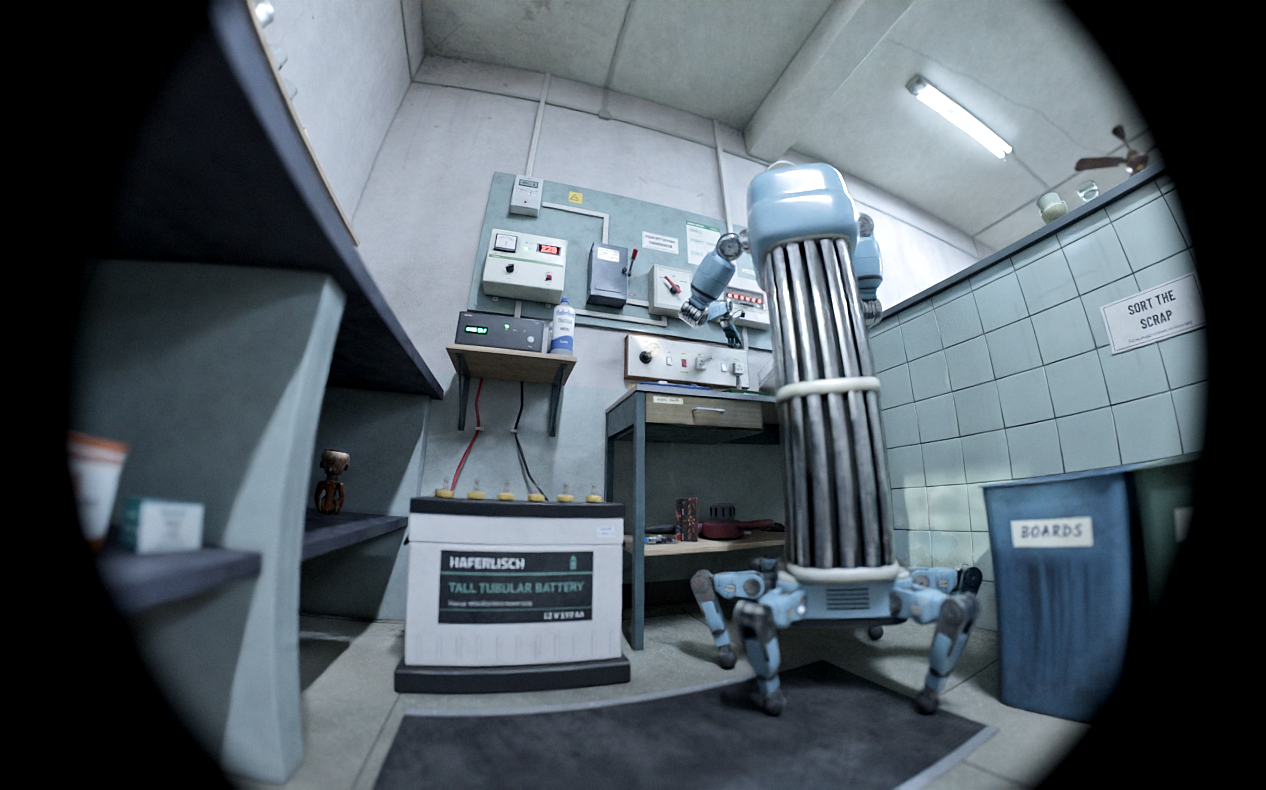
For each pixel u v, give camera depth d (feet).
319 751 1.415
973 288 3.519
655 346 5.757
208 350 1.498
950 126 7.251
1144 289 1.935
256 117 0.882
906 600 2.158
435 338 4.955
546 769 1.646
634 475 3.911
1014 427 3.026
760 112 7.510
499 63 6.569
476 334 4.126
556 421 5.181
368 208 5.090
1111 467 2.039
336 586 3.554
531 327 4.345
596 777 1.604
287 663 1.374
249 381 1.545
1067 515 1.629
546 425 5.125
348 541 2.381
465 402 4.853
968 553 3.278
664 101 7.555
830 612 2.385
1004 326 3.189
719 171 7.511
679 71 6.853
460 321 4.106
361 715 1.860
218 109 0.810
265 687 1.212
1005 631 1.828
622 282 5.647
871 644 3.132
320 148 3.718
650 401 4.129
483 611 2.631
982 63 5.577
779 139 7.508
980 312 3.440
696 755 1.794
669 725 2.120
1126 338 2.087
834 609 2.381
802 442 2.714
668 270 5.996
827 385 2.713
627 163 6.815
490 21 5.714
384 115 5.221
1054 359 2.698
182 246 1.406
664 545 4.014
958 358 3.670
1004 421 3.127
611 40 6.230
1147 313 1.916
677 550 3.797
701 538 4.580
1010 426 3.064
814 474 2.605
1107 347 2.246
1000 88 5.975
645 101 7.491
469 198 5.643
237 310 1.593
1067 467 2.501
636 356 5.616
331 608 3.470
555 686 2.571
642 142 7.094
